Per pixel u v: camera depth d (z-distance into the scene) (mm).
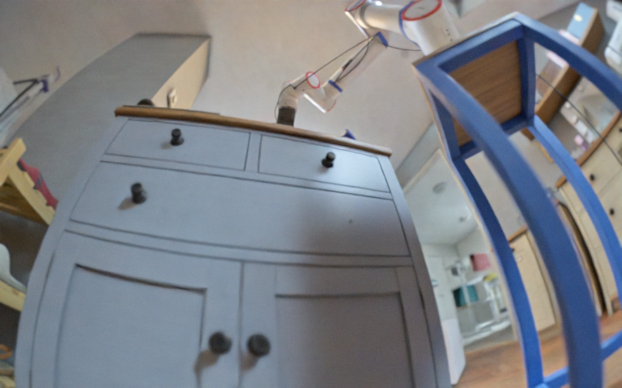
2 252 198
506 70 337
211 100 2026
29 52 1009
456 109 274
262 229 426
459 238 5056
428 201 3583
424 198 3504
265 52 1698
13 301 190
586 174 513
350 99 2101
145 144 470
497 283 3319
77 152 581
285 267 392
